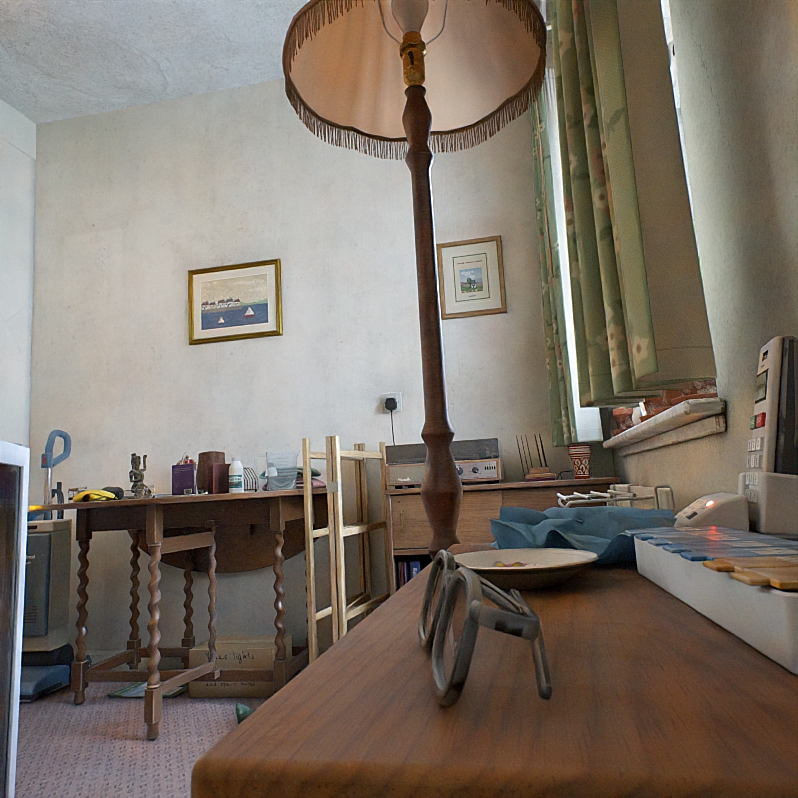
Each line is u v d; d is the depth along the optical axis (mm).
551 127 2391
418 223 929
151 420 2942
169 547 2113
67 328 3105
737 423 989
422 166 940
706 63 998
